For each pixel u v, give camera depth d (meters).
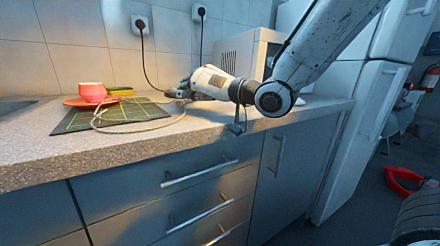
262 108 0.286
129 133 0.268
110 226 0.308
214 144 0.380
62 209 0.254
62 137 0.246
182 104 0.452
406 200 0.197
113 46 0.644
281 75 0.249
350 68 0.701
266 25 1.008
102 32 0.613
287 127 0.526
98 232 0.299
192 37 0.795
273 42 0.561
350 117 0.725
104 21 0.606
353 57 0.686
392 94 0.621
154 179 0.325
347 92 0.722
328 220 1.038
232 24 0.885
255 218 0.622
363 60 0.662
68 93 0.619
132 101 0.509
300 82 0.237
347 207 1.143
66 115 0.346
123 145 0.233
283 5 0.944
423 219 0.147
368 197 1.241
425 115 2.504
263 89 0.272
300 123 0.562
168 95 0.598
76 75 0.614
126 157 0.242
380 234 0.956
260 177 0.540
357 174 1.037
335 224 1.012
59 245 0.270
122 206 0.307
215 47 0.789
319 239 0.918
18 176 0.184
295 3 0.879
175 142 0.278
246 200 0.542
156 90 0.788
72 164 0.208
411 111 2.049
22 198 0.223
